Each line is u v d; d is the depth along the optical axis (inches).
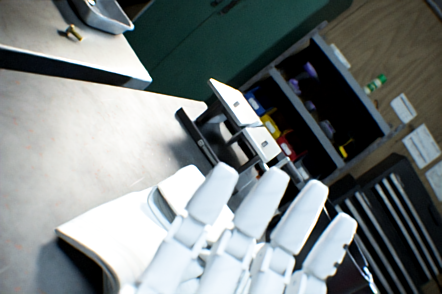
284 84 70.08
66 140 6.49
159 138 10.70
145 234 5.85
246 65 68.47
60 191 5.44
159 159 9.76
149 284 3.16
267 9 65.38
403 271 56.12
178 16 73.78
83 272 4.71
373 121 72.33
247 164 13.21
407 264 57.12
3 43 9.14
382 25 71.96
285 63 83.08
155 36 76.62
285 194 85.66
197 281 6.92
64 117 6.89
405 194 61.25
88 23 16.43
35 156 5.37
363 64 75.06
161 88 76.84
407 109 71.38
